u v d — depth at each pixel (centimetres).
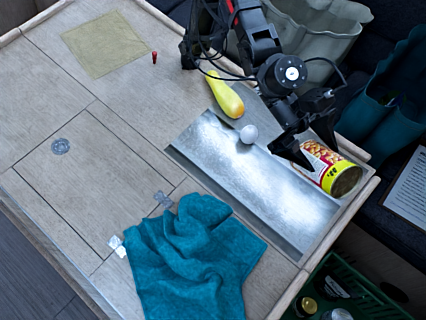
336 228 99.1
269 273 95.2
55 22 131.8
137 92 119.4
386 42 149.4
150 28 131.9
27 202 102.0
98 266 94.9
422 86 144.0
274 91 75.0
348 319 147.8
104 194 103.5
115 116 115.1
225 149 110.6
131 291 92.4
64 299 159.1
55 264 132.4
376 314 152.6
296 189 105.5
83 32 130.0
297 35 131.0
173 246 95.5
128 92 119.3
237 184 105.7
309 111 72.6
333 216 102.4
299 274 93.5
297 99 76.4
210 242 90.0
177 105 117.5
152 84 120.9
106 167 107.2
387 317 148.5
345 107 138.6
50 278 162.7
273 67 72.5
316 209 103.0
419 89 145.6
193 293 87.2
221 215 98.3
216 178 106.4
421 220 130.0
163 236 97.9
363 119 116.6
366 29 151.4
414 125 107.7
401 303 154.3
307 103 71.9
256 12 80.1
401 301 152.1
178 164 108.2
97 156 108.7
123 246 96.8
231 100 111.3
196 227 92.0
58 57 124.9
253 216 101.6
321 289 156.4
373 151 122.8
